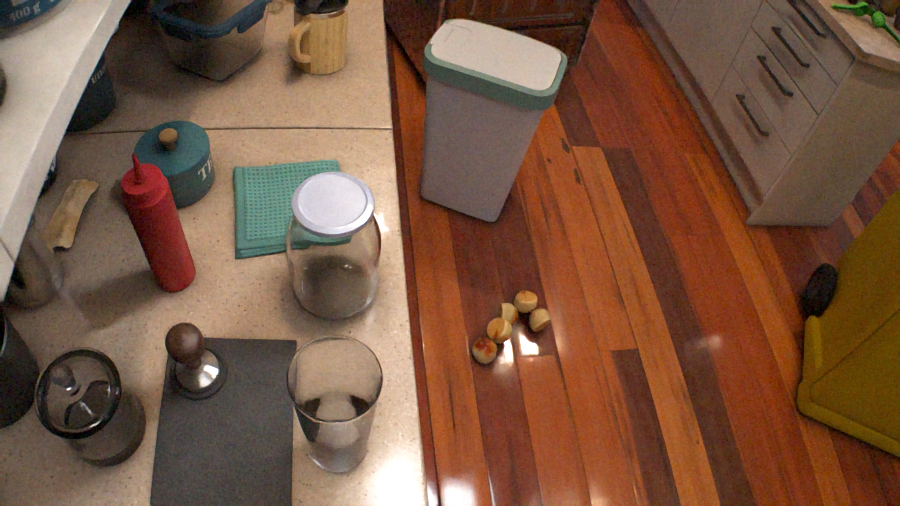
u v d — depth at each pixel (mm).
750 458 1598
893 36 1635
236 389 613
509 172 1805
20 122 217
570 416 1624
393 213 802
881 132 1840
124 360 613
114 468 536
